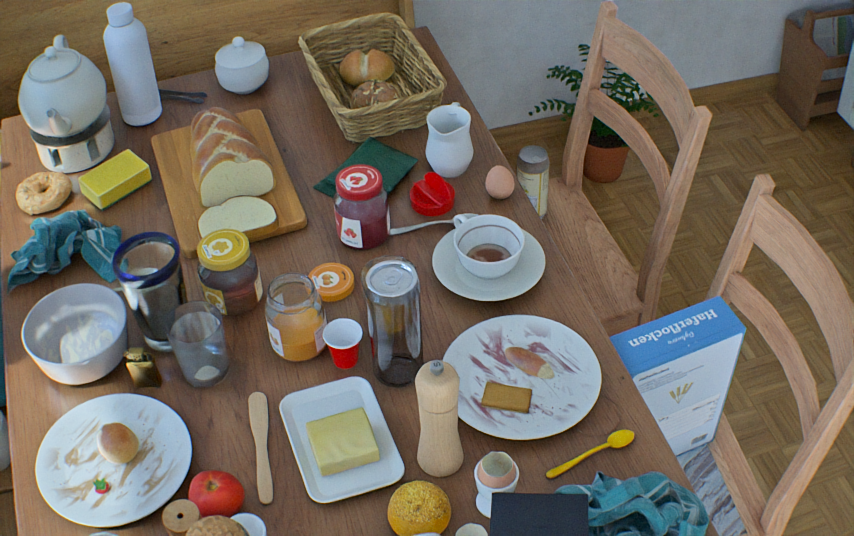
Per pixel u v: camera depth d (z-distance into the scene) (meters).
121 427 1.293
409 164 1.664
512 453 1.311
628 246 2.643
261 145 1.719
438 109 1.651
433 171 1.691
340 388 1.376
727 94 3.053
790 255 1.492
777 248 1.516
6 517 1.584
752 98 3.077
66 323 1.454
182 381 1.399
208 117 1.665
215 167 1.562
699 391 1.532
